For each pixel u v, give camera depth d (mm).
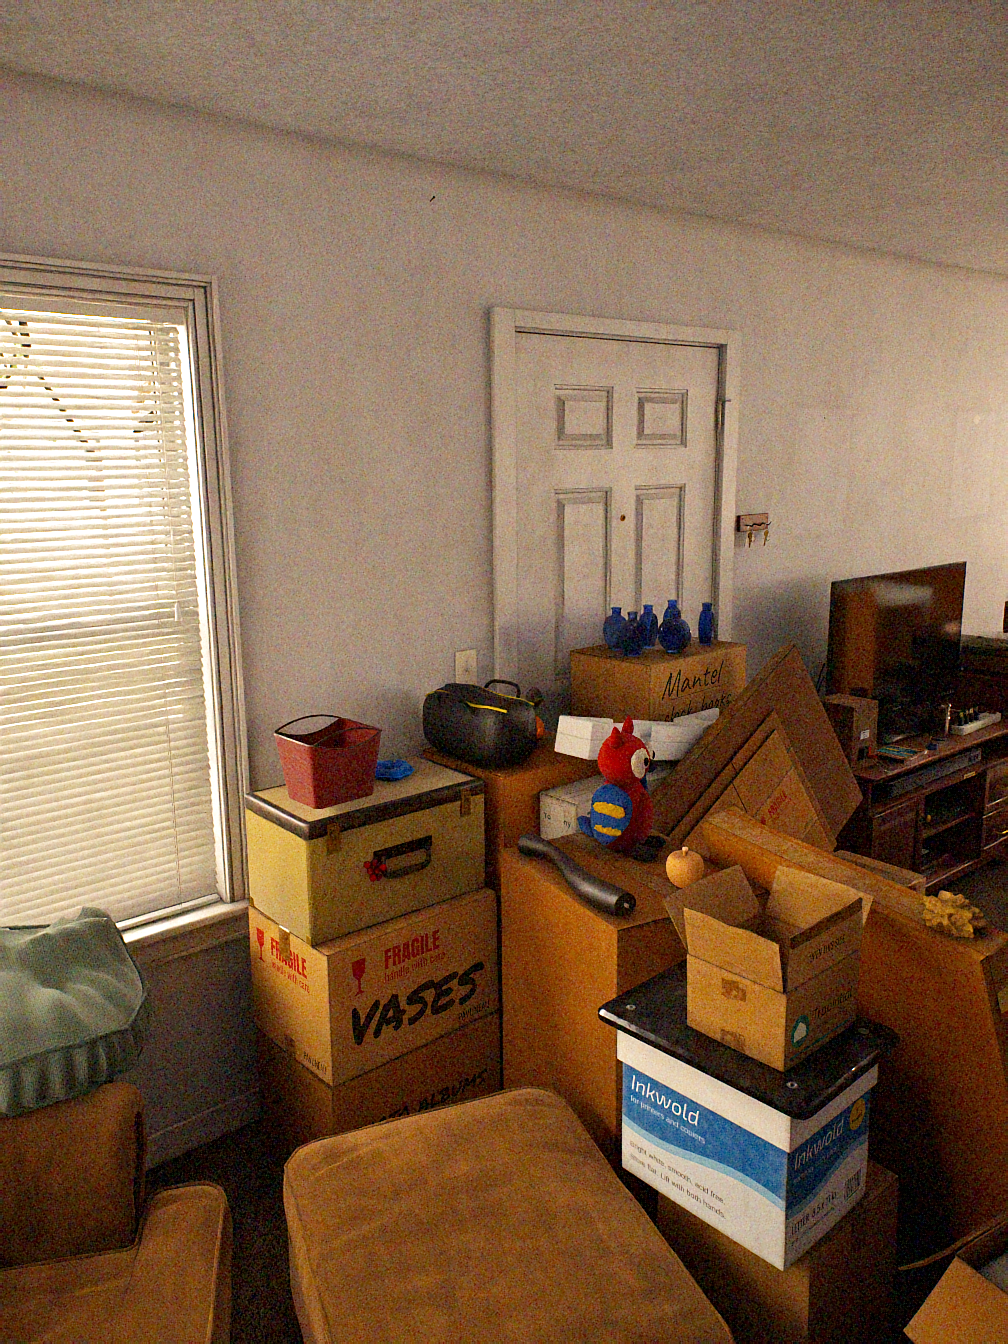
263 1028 2581
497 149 2614
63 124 2142
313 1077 2414
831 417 4027
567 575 3243
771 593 3941
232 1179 2554
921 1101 2116
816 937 1726
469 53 1993
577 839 2560
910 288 4248
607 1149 2201
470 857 2589
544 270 3005
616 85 2176
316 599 2672
